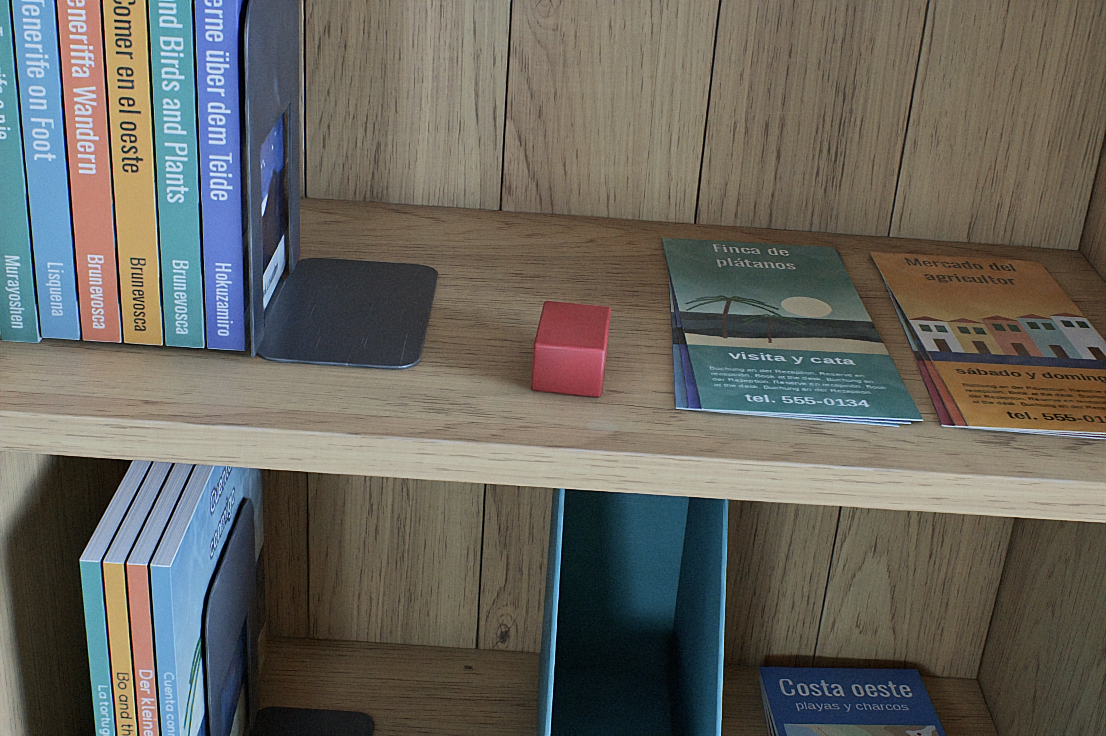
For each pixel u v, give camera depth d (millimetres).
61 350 674
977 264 841
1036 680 907
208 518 774
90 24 614
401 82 846
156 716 735
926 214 875
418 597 1000
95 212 650
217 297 667
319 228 832
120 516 730
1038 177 864
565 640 990
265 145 693
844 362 711
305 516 974
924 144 856
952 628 1004
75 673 866
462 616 1007
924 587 990
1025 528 947
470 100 850
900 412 667
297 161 760
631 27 830
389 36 835
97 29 615
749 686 999
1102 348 746
